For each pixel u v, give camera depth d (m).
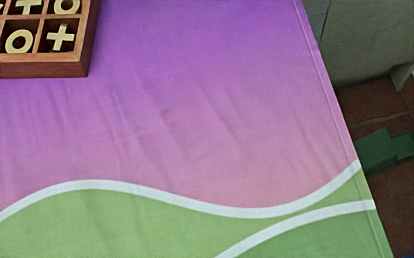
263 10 0.444
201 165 0.369
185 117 0.391
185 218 0.349
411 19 1.105
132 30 0.438
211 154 0.373
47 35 0.414
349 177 0.359
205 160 0.371
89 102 0.402
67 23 0.421
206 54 0.421
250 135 0.380
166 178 0.365
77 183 0.366
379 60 1.230
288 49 0.420
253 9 0.445
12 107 0.402
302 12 0.441
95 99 0.403
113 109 0.397
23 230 0.349
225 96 0.399
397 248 1.193
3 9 0.436
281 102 0.394
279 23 0.435
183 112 0.393
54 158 0.377
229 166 0.368
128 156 0.375
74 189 0.364
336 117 0.385
